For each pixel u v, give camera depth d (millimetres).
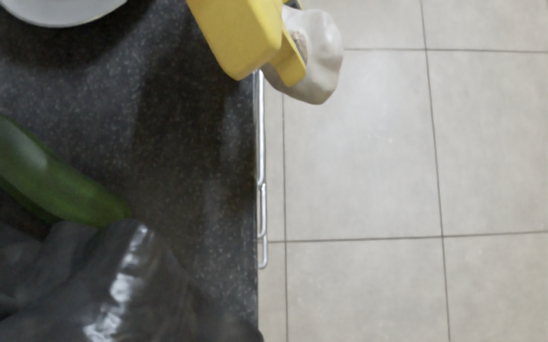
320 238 1354
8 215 476
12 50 515
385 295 1324
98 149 493
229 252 473
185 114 502
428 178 1397
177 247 473
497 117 1441
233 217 480
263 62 323
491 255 1352
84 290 352
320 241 1353
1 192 481
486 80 1467
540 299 1326
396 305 1319
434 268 1342
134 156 492
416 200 1382
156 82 509
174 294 393
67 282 368
